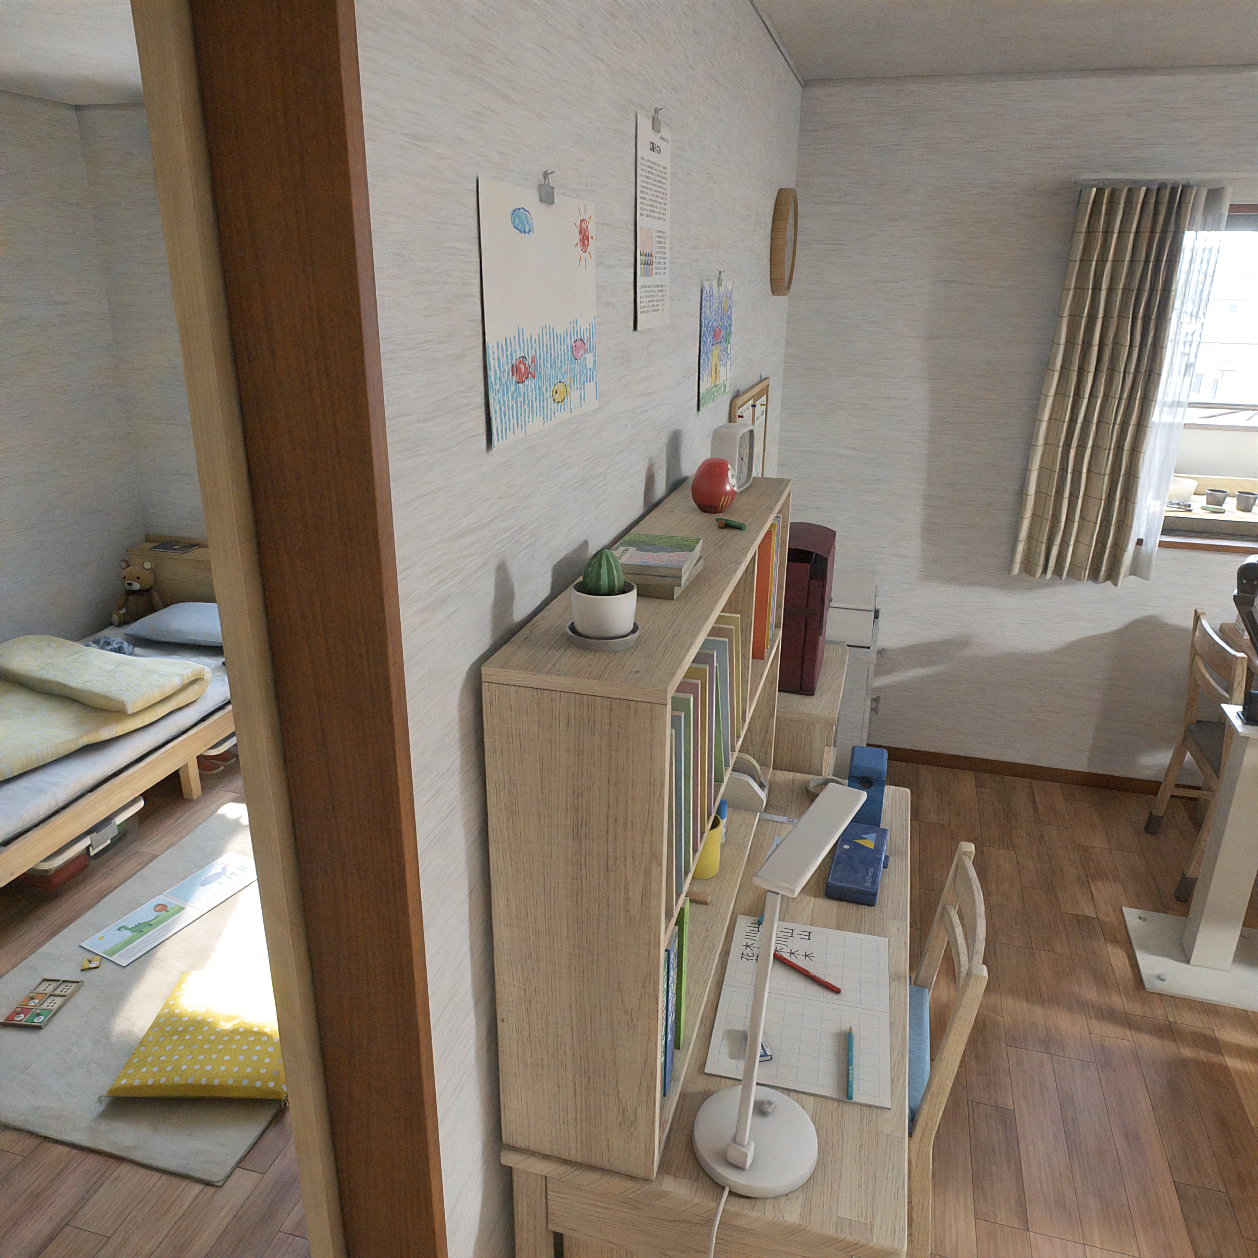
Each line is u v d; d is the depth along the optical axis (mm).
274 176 734
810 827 1254
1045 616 3527
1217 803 2644
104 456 4203
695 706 1166
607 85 1287
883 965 1606
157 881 3037
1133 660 3496
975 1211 2010
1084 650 3530
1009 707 3674
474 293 962
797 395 3501
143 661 3503
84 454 4098
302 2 686
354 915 967
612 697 1008
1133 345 3036
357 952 983
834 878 1789
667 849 1101
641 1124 1196
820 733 2201
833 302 3364
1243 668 2739
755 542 1532
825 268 3335
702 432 2161
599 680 1006
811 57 2831
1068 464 3204
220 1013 2428
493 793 1089
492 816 1100
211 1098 2249
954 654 3663
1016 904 2992
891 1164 1253
